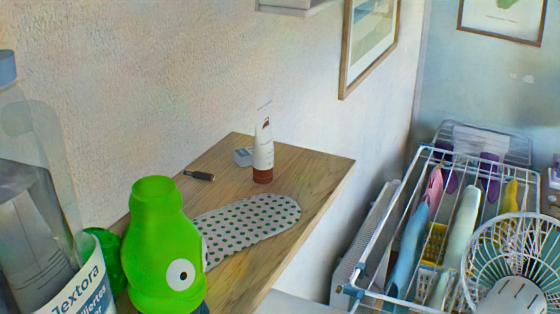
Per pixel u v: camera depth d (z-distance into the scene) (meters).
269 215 0.647
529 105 2.327
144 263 0.417
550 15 2.098
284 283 1.321
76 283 0.370
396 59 1.994
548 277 0.603
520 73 2.283
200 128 0.777
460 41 2.350
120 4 0.548
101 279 0.409
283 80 1.025
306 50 1.101
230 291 0.530
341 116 1.455
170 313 0.441
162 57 0.648
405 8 1.965
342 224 1.758
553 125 2.309
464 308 2.524
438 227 2.749
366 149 1.837
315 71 1.181
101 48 0.539
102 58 0.544
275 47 0.955
